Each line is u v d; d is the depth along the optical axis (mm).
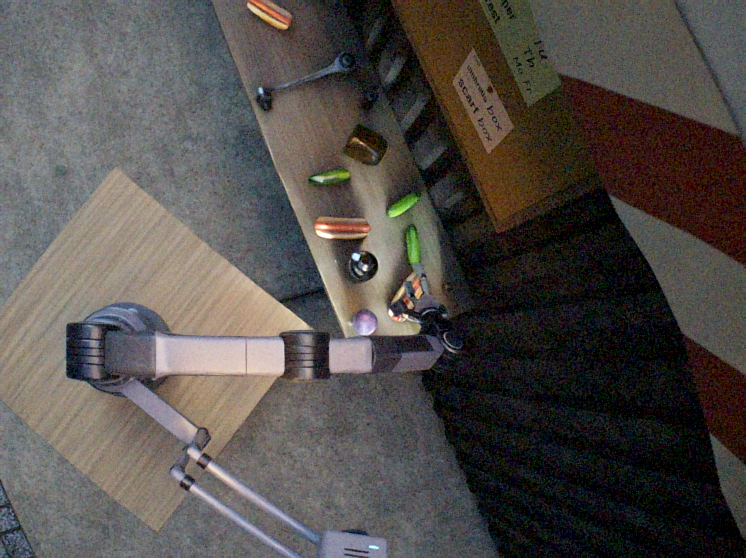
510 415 1648
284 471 2215
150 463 1268
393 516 2258
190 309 1363
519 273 1254
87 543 1988
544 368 1299
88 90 2362
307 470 2233
